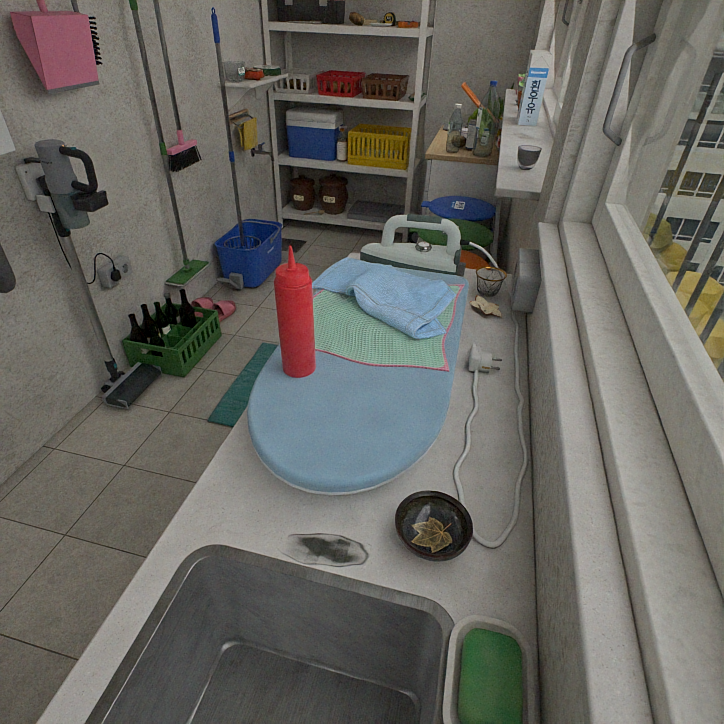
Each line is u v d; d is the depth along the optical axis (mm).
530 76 1772
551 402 664
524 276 953
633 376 585
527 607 548
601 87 859
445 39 3017
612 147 908
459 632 512
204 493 660
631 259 706
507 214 2364
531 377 861
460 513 610
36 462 1778
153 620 523
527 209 1458
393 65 3169
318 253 3298
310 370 748
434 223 1105
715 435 417
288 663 694
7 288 1478
